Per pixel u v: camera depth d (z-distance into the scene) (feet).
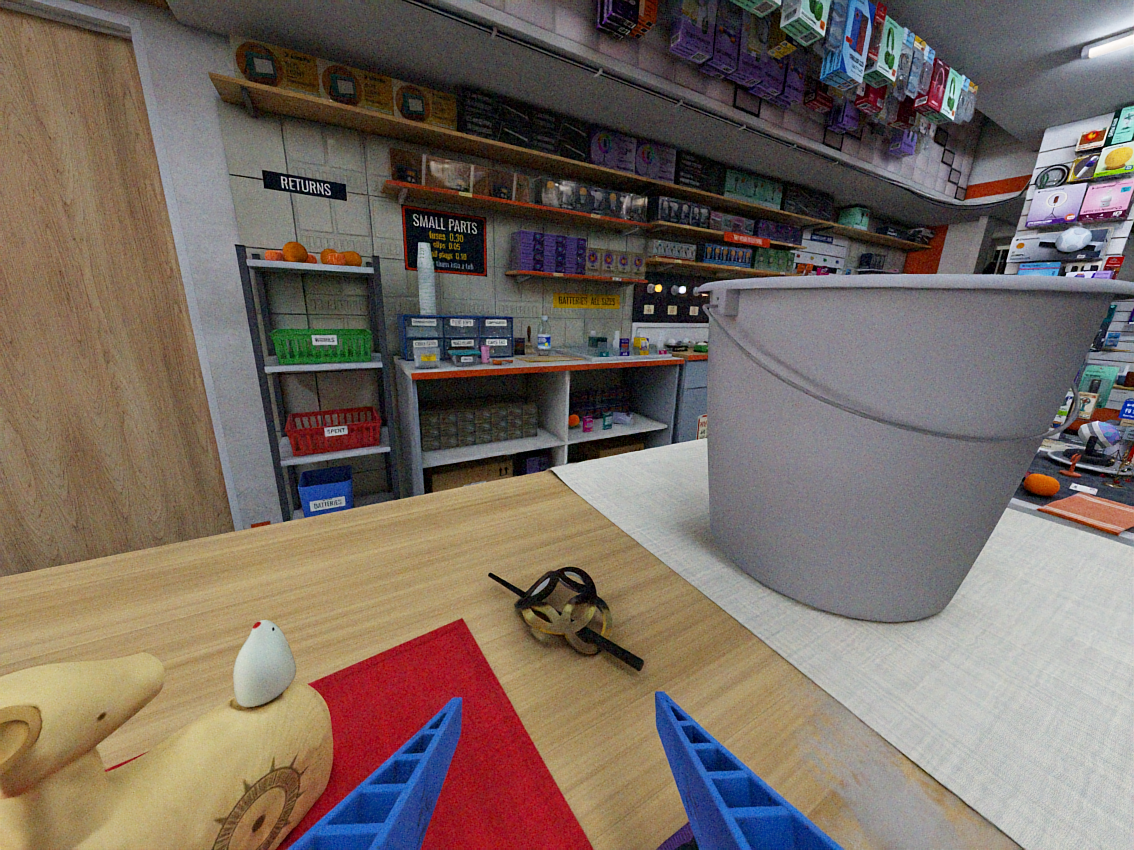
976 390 0.814
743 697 0.859
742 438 1.126
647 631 1.026
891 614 1.041
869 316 0.836
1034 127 8.943
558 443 6.924
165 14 4.701
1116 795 0.700
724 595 1.159
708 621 1.065
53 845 0.382
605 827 0.637
